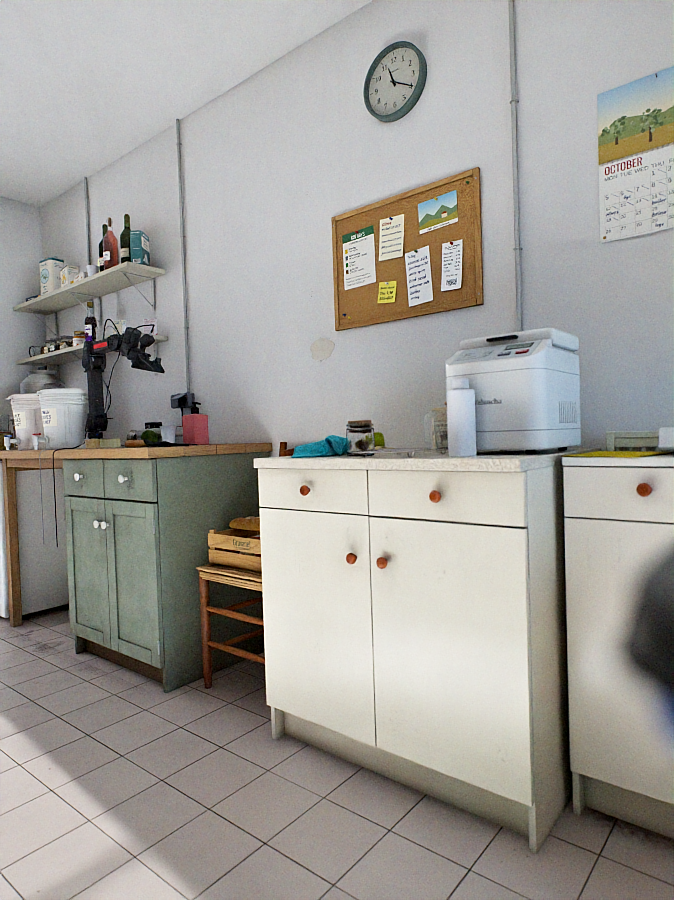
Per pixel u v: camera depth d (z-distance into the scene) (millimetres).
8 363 3655
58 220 3664
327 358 2300
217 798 1476
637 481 1240
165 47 2309
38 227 3806
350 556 1482
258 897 1153
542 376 1331
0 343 3620
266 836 1329
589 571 1311
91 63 2391
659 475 1213
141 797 1491
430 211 1967
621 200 1599
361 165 2156
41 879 1220
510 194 1800
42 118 2781
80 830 1371
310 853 1270
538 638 1266
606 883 1160
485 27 1829
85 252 3467
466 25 1869
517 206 1771
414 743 1411
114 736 1805
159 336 2923
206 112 2707
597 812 1374
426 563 1369
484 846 1274
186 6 2094
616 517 1270
